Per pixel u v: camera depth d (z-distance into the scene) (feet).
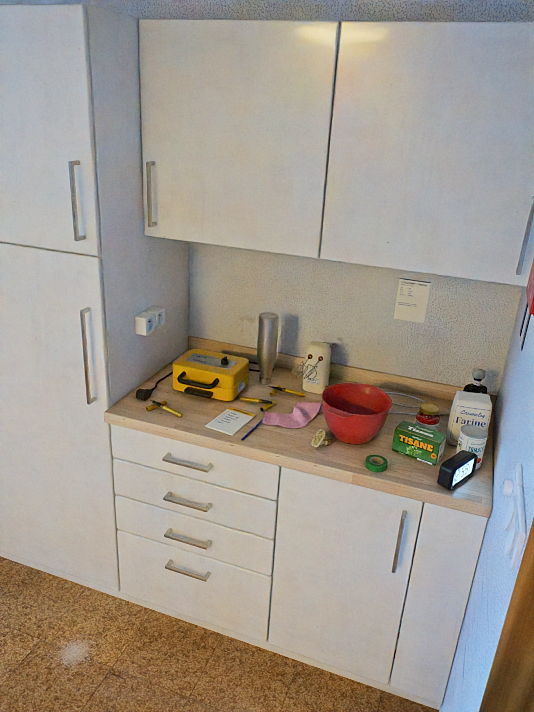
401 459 5.689
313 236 5.720
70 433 6.673
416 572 5.707
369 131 5.204
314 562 6.105
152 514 6.678
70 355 6.259
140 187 6.153
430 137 5.051
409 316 6.779
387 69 4.981
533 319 4.798
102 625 7.310
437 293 6.580
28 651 6.917
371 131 5.199
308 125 5.367
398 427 5.745
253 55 5.317
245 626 6.799
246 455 5.796
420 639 5.981
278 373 7.372
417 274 6.582
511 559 3.361
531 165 4.863
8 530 7.704
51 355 6.353
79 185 5.479
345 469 5.483
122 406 6.383
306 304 7.175
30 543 7.640
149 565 6.998
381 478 5.378
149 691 6.528
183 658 6.936
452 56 4.783
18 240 5.955
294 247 5.827
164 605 7.160
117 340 6.270
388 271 6.684
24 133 5.486
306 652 6.607
